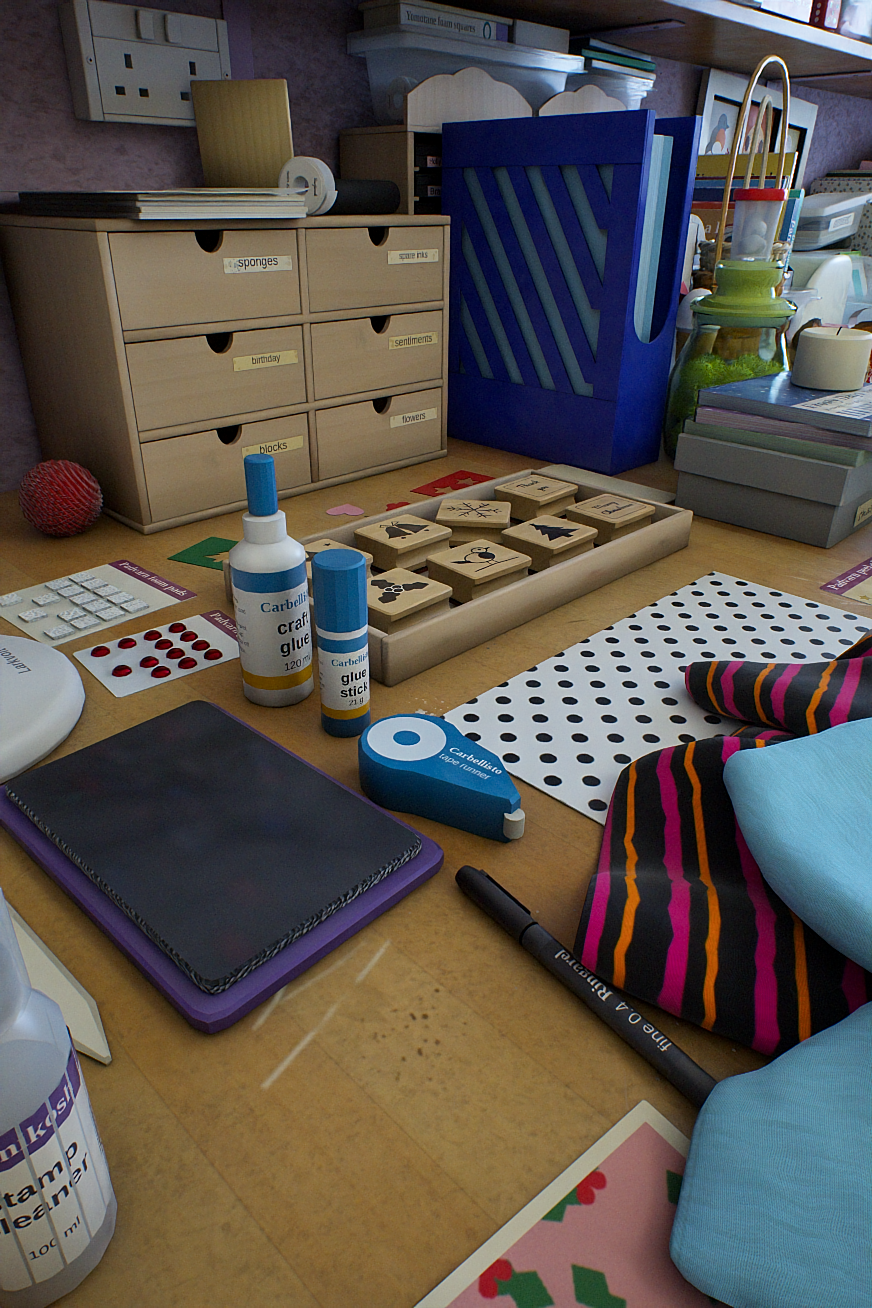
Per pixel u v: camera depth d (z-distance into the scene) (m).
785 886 0.295
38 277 0.695
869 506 0.734
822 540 0.695
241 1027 0.291
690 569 0.655
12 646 0.488
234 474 0.755
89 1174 0.214
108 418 0.688
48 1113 0.194
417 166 0.888
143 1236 0.232
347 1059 0.281
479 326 0.926
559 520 0.654
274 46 0.861
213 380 0.710
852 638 0.551
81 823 0.360
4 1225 0.197
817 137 1.679
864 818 0.323
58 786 0.383
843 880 0.282
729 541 0.710
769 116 1.072
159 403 0.683
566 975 0.302
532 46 0.973
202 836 0.354
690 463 0.750
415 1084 0.273
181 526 0.732
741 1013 0.280
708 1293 0.213
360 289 0.783
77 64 0.726
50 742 0.427
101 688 0.490
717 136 1.420
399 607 0.513
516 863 0.364
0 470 0.812
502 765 0.386
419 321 0.846
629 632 0.556
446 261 0.842
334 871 0.336
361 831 0.357
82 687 0.474
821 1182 0.221
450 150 0.878
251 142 0.791
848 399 0.714
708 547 0.697
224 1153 0.253
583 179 0.785
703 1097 0.261
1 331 0.773
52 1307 0.217
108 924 0.319
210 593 0.609
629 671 0.510
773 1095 0.242
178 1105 0.266
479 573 0.560
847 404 0.696
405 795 0.388
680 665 0.517
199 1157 0.252
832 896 0.276
